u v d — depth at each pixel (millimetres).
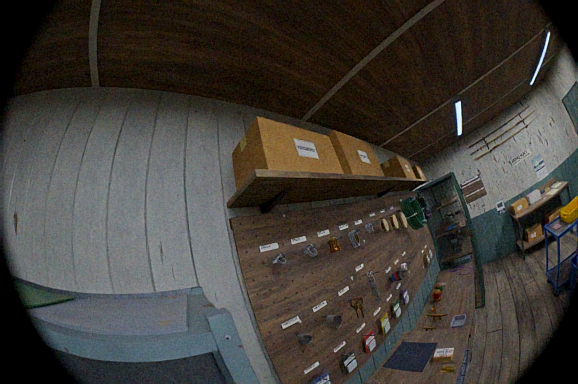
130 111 492
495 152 2027
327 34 610
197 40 483
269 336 439
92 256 253
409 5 450
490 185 2132
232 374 131
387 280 923
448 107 1396
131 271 323
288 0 436
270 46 617
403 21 543
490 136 2091
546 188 973
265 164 476
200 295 376
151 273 367
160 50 446
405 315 933
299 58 711
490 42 523
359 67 816
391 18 533
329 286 671
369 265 882
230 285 491
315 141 674
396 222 1146
